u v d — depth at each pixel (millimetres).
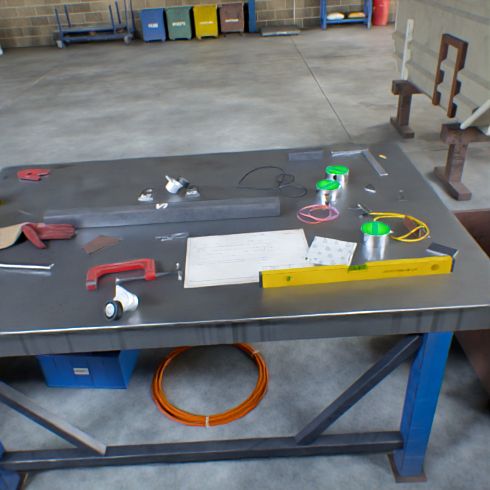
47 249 1766
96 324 1399
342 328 1460
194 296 1482
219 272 1579
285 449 1791
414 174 2113
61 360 2257
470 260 1554
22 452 1834
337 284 1490
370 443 1782
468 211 2373
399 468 1866
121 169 2355
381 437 1797
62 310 1462
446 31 3629
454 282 1464
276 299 1446
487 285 1443
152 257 1680
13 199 2141
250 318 1381
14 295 1541
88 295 1518
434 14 3736
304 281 1492
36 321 1426
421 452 1791
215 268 1600
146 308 1447
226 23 10199
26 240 1830
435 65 3776
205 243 1735
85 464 1817
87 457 1800
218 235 1778
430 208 1853
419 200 1912
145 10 10530
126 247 1745
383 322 1450
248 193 2053
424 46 4063
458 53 3365
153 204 1887
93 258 1697
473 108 3220
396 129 5071
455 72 3430
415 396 1629
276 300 1442
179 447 1813
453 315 1440
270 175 2194
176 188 2068
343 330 1464
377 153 2334
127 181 2232
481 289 1429
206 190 2102
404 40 4440
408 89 4790
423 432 1729
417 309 1373
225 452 1794
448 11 3501
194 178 2215
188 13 10076
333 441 1795
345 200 1949
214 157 2414
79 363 2258
